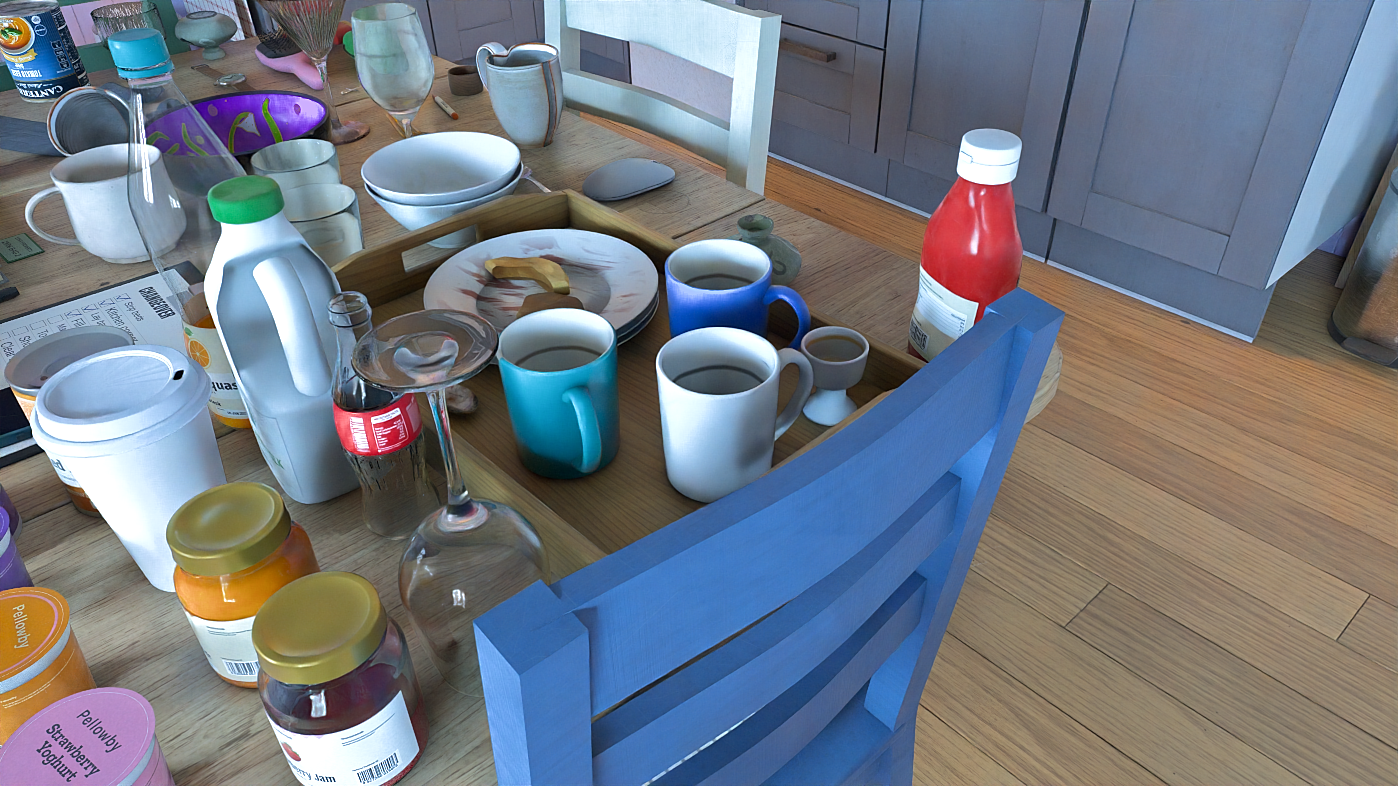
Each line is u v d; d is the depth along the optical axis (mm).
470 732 546
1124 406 1988
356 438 609
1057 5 2100
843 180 2852
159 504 581
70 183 921
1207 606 1570
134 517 582
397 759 509
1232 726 1395
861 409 671
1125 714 1415
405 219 946
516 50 1183
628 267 876
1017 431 660
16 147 1227
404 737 508
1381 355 2033
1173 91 2004
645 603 444
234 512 538
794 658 589
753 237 885
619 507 674
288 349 629
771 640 568
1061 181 2264
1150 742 1378
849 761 853
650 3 1235
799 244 988
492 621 410
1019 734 1392
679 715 540
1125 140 2120
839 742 868
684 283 725
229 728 551
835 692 694
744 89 1143
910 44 2413
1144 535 1698
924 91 2448
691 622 473
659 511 671
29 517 691
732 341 679
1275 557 1651
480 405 769
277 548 533
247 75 1439
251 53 1525
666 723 536
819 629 594
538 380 639
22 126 1284
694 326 739
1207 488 1789
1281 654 1494
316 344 635
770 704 664
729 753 635
